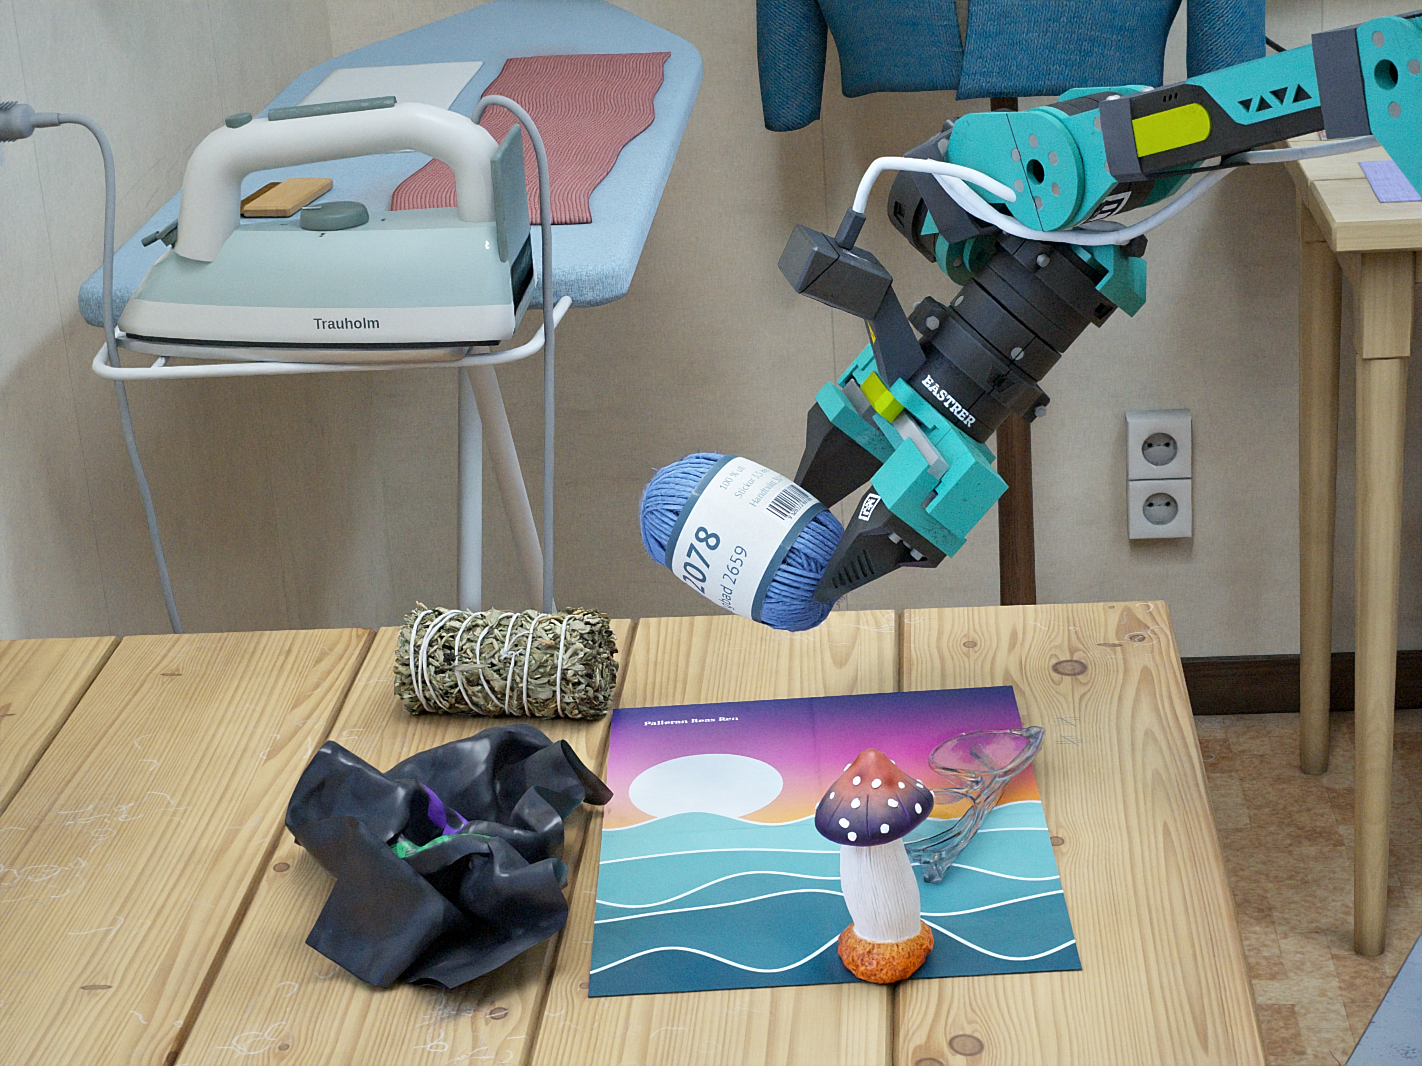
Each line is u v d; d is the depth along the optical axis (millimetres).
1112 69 2564
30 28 2001
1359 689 2561
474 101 2374
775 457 3124
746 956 1200
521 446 3141
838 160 2996
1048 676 1458
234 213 1748
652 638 1543
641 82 2379
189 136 2412
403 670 1445
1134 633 1504
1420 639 3147
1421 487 3082
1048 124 1229
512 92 2375
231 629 2491
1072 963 1176
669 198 3025
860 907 1167
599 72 2438
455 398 3126
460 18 2764
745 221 3028
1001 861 1266
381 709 1476
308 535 2799
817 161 2998
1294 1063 2489
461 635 1445
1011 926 1209
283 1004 1190
